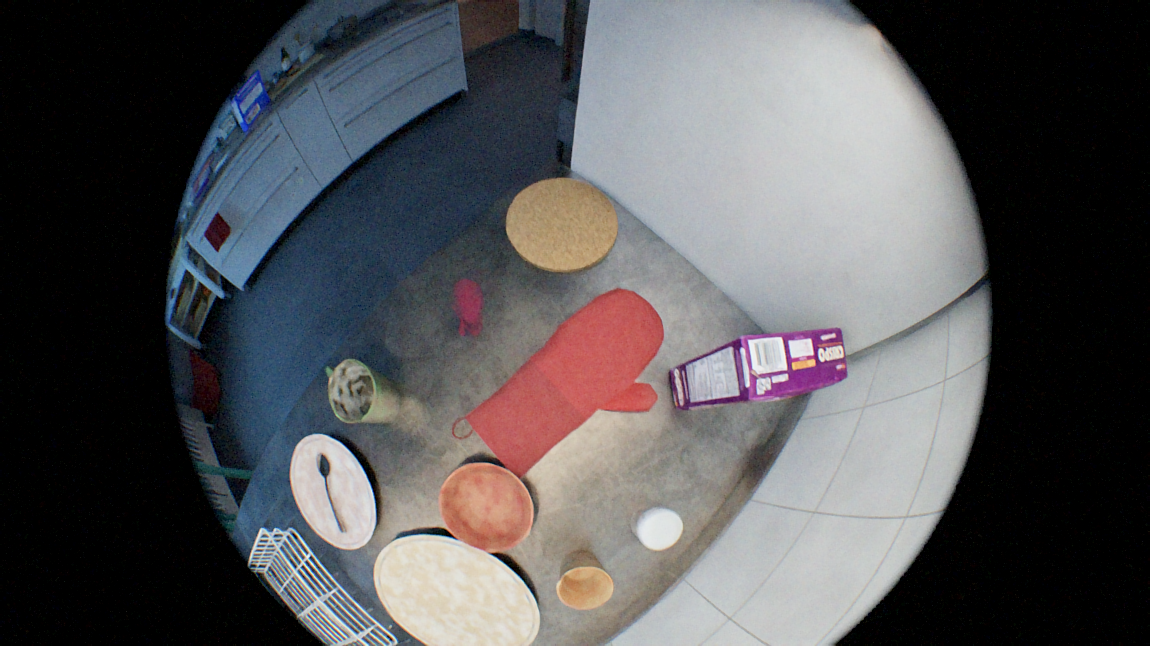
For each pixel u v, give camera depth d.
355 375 0.412
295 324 1.331
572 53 0.398
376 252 1.501
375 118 1.466
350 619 0.282
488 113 1.882
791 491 0.325
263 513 0.321
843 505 0.217
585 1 0.298
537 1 1.989
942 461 0.104
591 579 0.377
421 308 0.503
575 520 0.420
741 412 0.489
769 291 0.467
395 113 1.562
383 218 1.568
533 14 2.158
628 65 0.347
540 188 0.580
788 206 0.340
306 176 1.313
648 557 0.405
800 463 0.354
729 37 0.226
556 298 0.527
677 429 0.475
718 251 0.497
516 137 1.811
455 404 0.461
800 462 0.355
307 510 0.348
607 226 0.564
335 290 1.415
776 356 0.297
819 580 0.159
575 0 0.303
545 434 0.441
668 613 0.297
